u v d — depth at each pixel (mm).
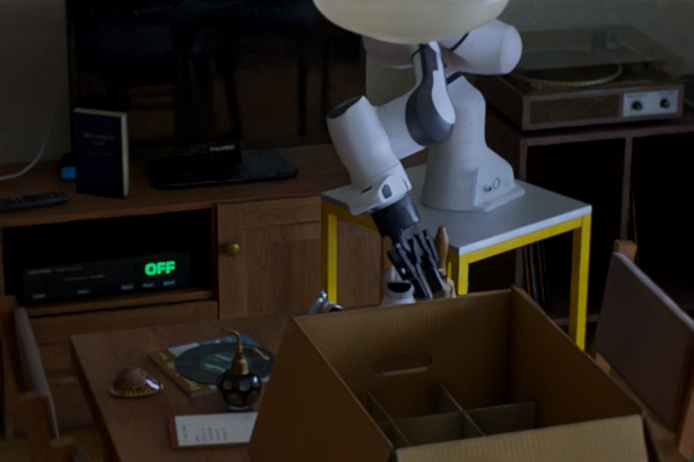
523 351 3058
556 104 5076
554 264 5611
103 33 4827
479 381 3118
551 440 2646
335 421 2758
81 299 4884
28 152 5182
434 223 4114
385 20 2828
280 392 2952
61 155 5209
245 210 4866
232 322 3698
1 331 4799
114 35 4836
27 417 3093
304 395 2872
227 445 3231
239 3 4894
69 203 4834
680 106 5176
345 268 4993
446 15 2825
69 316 4838
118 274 4882
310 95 5025
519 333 3066
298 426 2870
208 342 3595
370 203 3380
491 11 2874
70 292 4863
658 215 5671
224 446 3231
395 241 3435
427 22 2826
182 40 4886
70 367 4880
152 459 3192
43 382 3166
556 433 2650
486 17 2874
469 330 3082
